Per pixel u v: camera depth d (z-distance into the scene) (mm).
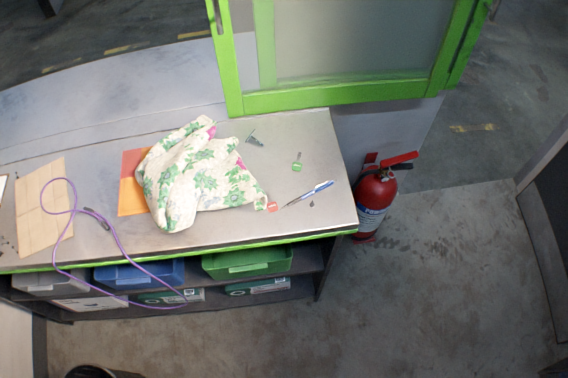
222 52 704
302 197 781
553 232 1503
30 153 874
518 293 1594
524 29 2607
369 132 1129
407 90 877
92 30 2624
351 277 1680
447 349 1502
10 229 771
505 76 2287
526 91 2226
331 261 1084
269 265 1069
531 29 2620
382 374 1472
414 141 1207
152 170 764
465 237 1747
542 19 2731
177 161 749
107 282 1038
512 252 1696
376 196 1162
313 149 847
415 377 1455
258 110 881
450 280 1651
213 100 923
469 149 1990
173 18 2604
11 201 807
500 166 1935
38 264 733
